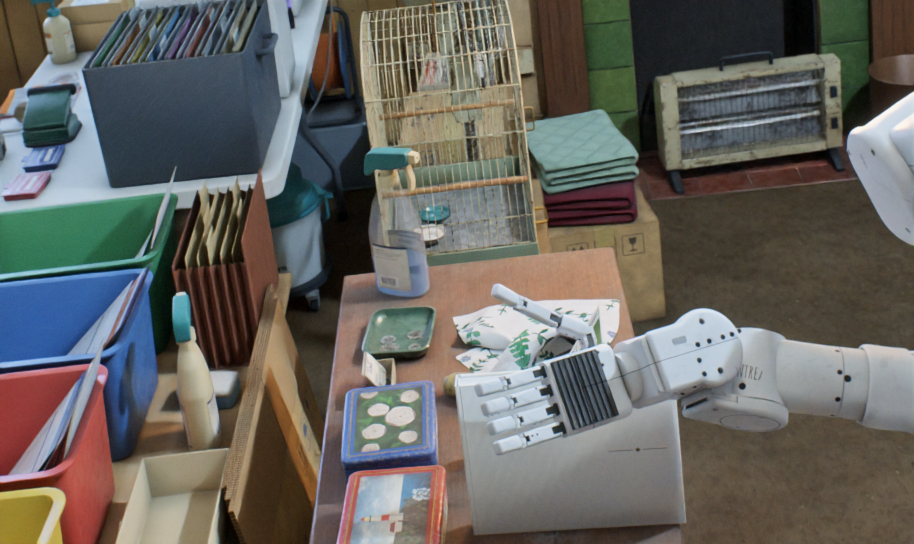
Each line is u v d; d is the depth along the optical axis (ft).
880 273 12.920
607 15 15.246
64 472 7.086
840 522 9.946
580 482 6.021
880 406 5.389
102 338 7.644
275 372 8.727
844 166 14.931
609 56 15.395
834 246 13.452
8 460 8.001
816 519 9.999
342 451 6.492
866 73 15.517
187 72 9.911
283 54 11.449
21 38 16.403
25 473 7.446
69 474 7.131
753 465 10.607
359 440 6.547
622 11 15.235
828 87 14.726
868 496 10.165
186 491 7.905
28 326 8.942
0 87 16.588
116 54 10.102
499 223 9.448
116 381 8.111
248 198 9.665
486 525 6.113
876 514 9.985
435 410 6.755
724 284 13.025
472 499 6.075
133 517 7.532
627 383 5.296
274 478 8.131
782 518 10.043
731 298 12.789
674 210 14.461
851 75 15.521
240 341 9.042
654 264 12.455
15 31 16.375
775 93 14.987
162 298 9.294
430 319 7.747
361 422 6.675
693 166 14.875
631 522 6.073
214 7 11.039
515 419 5.102
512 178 8.898
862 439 10.758
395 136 16.841
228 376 8.741
